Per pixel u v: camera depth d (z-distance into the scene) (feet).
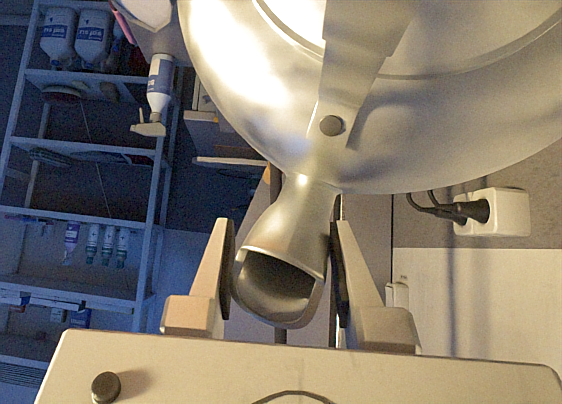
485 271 2.492
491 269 2.435
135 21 3.240
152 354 0.326
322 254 0.444
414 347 0.334
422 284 3.313
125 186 8.440
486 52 0.500
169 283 7.919
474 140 0.544
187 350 0.325
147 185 8.395
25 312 8.092
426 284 3.244
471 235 2.444
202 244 8.015
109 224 6.992
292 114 0.599
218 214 8.110
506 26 0.492
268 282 0.465
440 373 0.290
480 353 2.471
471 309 2.604
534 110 0.528
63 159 8.088
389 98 0.554
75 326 7.594
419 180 0.599
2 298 7.003
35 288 6.883
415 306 3.406
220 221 0.511
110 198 8.418
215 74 0.660
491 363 0.291
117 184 8.468
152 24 3.301
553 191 2.002
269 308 0.448
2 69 9.358
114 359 0.326
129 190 8.412
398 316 0.354
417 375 0.291
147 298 7.112
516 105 0.527
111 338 0.341
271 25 0.583
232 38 0.627
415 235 3.525
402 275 3.721
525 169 2.215
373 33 0.334
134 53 8.023
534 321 2.053
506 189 2.204
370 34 0.337
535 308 2.054
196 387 0.302
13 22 9.582
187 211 8.189
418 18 0.503
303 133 0.603
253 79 0.616
